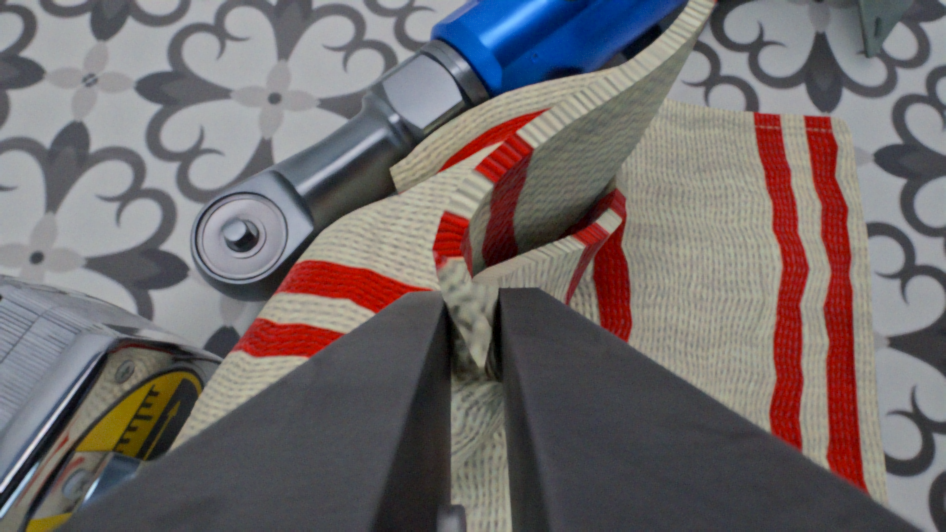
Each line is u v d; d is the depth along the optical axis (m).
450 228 0.084
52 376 0.118
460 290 0.083
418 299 0.089
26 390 0.117
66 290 0.145
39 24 0.219
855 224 0.202
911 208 0.210
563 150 0.105
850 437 0.185
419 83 0.174
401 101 0.172
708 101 0.218
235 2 0.224
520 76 0.177
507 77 0.175
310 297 0.150
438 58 0.176
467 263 0.093
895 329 0.198
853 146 0.215
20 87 0.212
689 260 0.184
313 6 0.224
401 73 0.174
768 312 0.188
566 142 0.103
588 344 0.058
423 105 0.172
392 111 0.173
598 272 0.175
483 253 0.111
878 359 0.195
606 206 0.137
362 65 0.218
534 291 0.092
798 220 0.198
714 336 0.183
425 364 0.056
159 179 0.205
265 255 0.170
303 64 0.218
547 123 0.096
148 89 0.214
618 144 0.123
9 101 0.211
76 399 0.117
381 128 0.175
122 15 0.221
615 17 0.186
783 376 0.187
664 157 0.199
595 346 0.058
